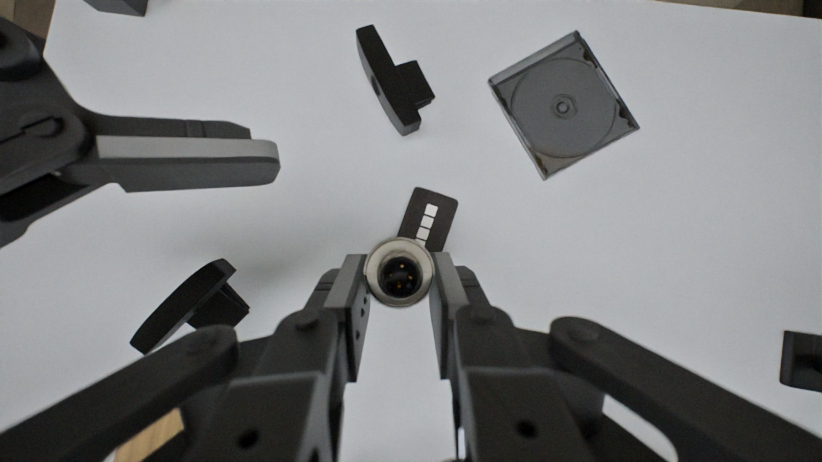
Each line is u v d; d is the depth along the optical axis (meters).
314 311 0.066
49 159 0.062
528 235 0.371
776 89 0.368
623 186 0.369
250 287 0.383
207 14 0.409
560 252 0.368
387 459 0.363
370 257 0.088
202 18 0.409
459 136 0.382
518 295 0.367
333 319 0.066
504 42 0.387
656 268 0.361
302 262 0.382
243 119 0.397
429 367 0.367
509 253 0.371
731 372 0.350
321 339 0.059
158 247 0.392
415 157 0.384
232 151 0.081
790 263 0.355
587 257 0.366
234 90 0.401
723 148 0.366
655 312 0.358
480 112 0.383
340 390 0.068
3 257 0.402
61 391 0.387
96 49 0.414
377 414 0.366
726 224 0.361
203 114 0.401
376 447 0.364
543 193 0.373
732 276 0.357
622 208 0.368
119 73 0.410
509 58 0.386
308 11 0.402
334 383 0.066
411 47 0.393
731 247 0.359
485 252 0.372
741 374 0.350
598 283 0.364
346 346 0.074
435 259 0.099
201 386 0.053
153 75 0.407
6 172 0.059
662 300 0.359
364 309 0.096
